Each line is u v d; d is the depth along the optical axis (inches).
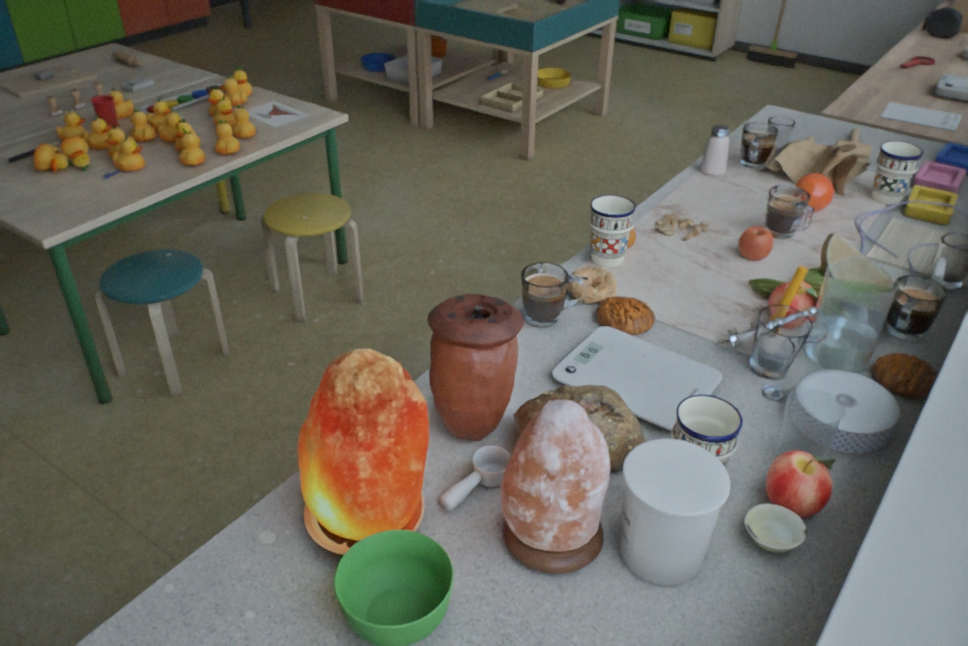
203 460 92.45
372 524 37.69
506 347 42.69
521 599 37.64
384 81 176.11
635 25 219.26
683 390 48.84
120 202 92.45
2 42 191.10
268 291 121.11
